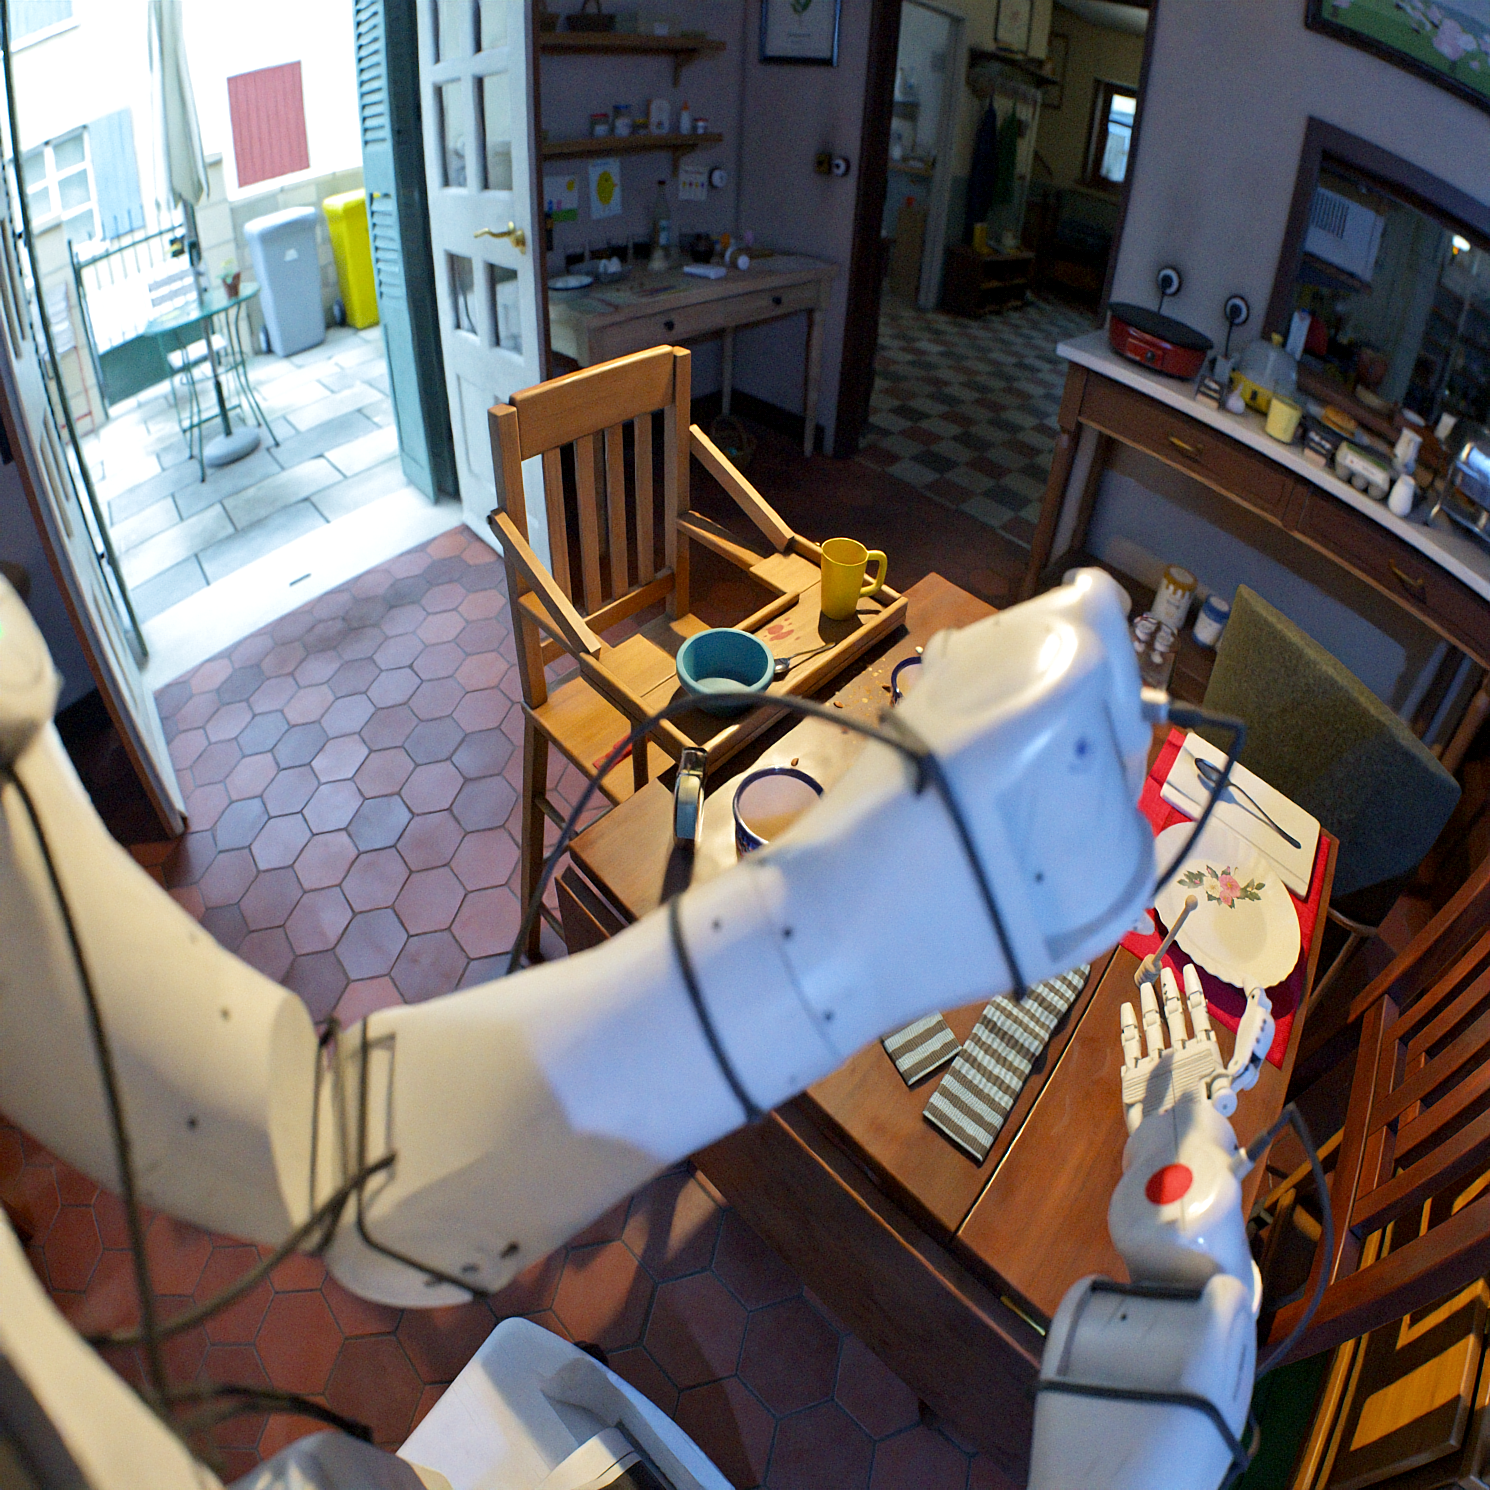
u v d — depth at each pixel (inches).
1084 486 97.85
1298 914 27.65
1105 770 9.69
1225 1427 8.92
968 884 9.52
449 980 57.60
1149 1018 21.17
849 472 125.38
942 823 9.36
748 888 10.45
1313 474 57.25
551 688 46.33
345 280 181.24
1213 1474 8.78
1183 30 60.50
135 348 153.66
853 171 101.45
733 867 11.13
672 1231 46.03
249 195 157.86
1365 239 66.63
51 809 6.46
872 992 9.93
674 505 46.86
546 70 83.16
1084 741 9.38
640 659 35.99
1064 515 102.05
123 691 54.21
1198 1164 13.06
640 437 42.44
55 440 55.72
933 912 9.64
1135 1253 12.48
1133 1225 12.83
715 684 34.80
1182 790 32.20
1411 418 60.53
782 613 39.22
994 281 219.96
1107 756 9.73
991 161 198.09
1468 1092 16.02
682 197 110.43
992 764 9.13
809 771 32.42
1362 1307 15.29
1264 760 40.77
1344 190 65.85
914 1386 25.08
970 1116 22.08
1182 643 86.12
